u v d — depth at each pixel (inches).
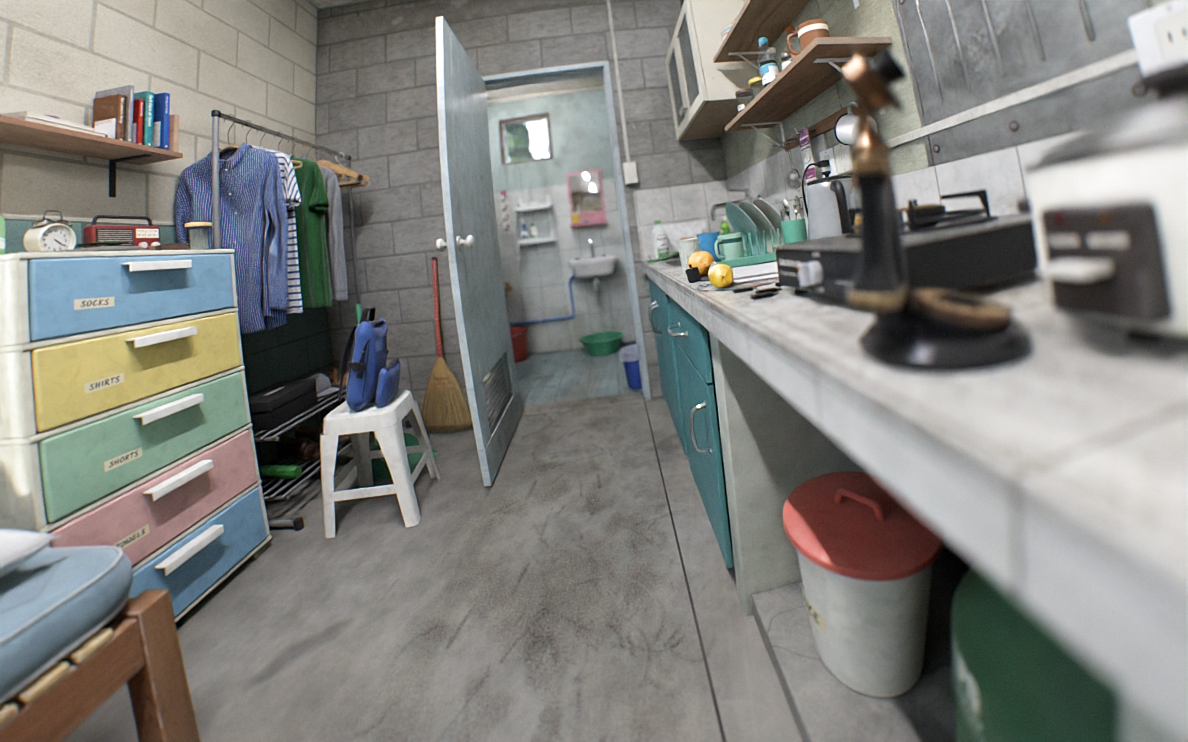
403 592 37.26
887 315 13.60
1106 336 10.40
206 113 59.03
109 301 31.52
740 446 32.98
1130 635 4.17
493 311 77.90
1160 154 8.25
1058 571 5.18
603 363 122.58
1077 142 10.77
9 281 25.16
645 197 92.96
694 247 51.05
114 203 43.78
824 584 23.19
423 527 48.45
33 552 18.79
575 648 30.29
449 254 60.31
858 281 12.42
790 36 40.30
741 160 83.68
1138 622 4.09
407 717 24.76
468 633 32.23
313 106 88.44
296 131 81.95
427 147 90.66
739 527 32.34
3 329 24.80
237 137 65.38
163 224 50.28
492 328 75.20
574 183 148.87
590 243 145.36
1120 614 4.30
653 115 95.12
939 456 7.86
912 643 21.34
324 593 36.88
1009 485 6.12
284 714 24.62
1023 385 8.90
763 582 32.02
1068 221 10.17
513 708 25.39
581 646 30.45
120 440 30.42
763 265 43.54
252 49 69.81
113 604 19.80
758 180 74.54
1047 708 10.86
